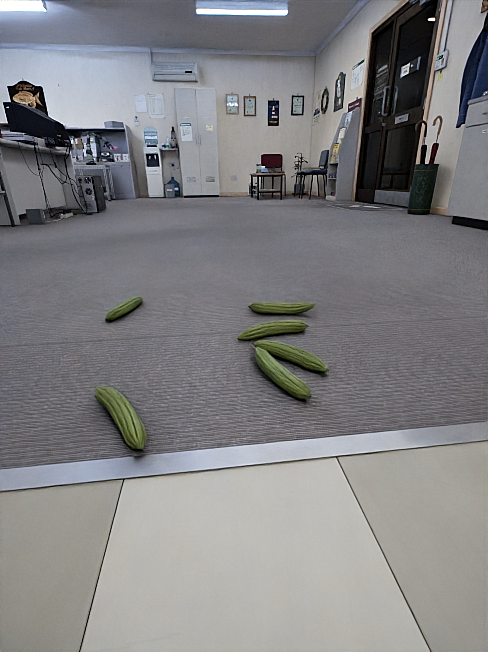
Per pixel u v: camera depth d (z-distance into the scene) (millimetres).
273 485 465
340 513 425
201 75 6767
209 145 6791
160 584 353
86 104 6724
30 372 744
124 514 428
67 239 2388
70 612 331
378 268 1536
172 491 458
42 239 2402
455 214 2759
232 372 734
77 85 6588
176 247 2061
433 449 521
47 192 4172
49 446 537
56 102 6653
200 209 4502
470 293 1198
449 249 1904
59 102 6659
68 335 918
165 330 940
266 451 517
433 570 362
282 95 7070
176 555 380
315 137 7197
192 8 5002
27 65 6379
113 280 1410
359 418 589
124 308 1030
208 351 824
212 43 6319
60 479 474
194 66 6536
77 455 519
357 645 305
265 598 340
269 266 1596
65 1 4757
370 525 410
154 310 1084
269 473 484
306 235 2416
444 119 3417
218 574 361
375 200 4893
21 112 3725
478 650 301
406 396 646
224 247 2042
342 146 5254
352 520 416
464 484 462
